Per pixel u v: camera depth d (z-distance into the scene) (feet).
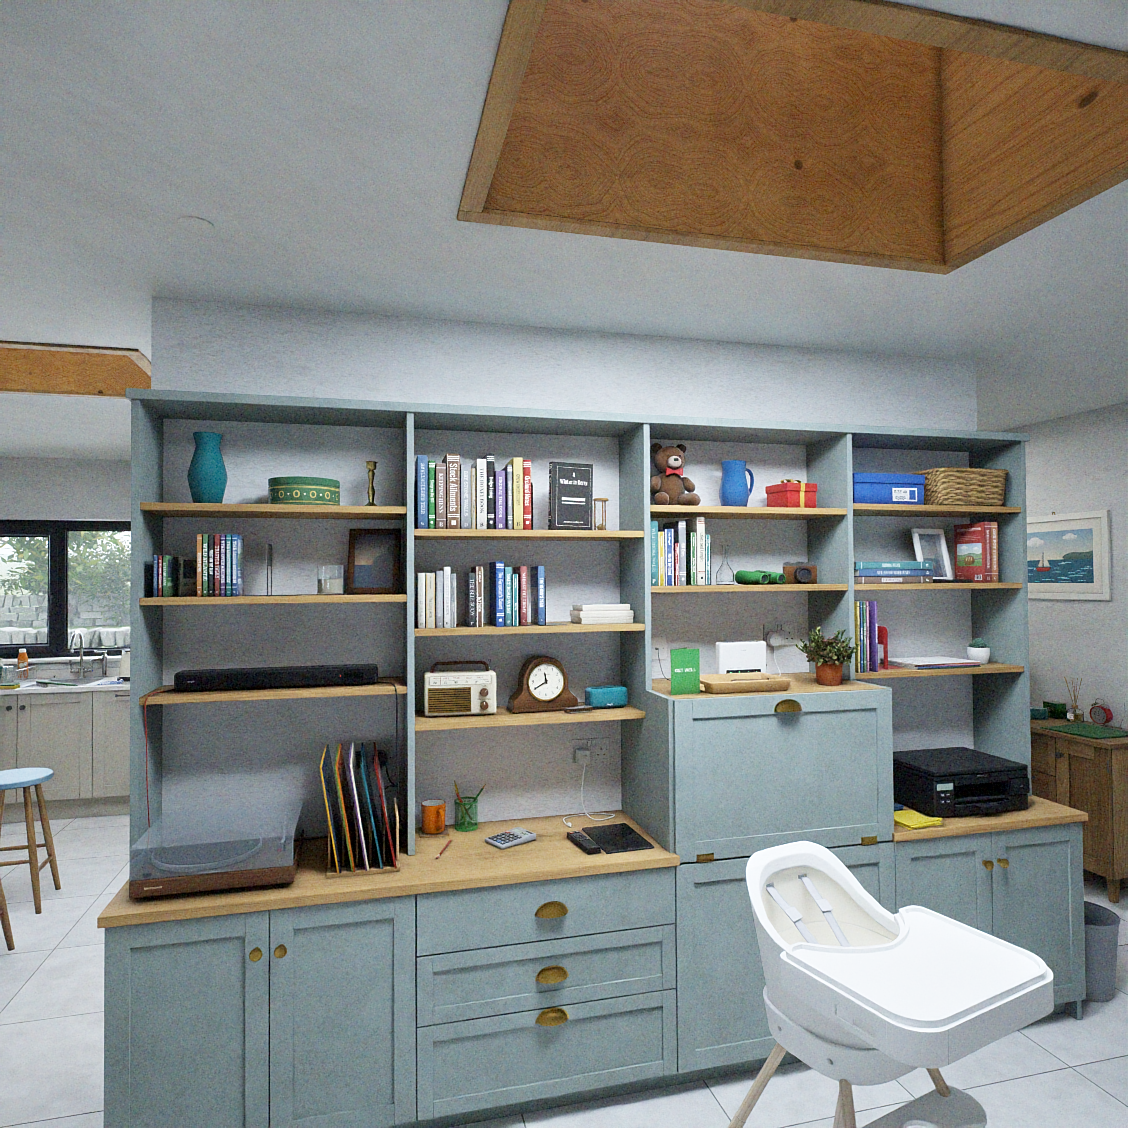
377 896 6.978
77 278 7.610
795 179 6.943
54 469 18.615
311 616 8.442
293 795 8.358
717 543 9.690
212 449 7.729
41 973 10.301
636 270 7.505
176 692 7.521
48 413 13.707
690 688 8.160
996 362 10.833
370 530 8.278
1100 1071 8.122
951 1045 4.329
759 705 8.024
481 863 7.561
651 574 8.637
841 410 10.182
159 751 7.921
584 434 9.157
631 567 8.925
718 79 6.768
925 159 7.301
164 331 8.126
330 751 8.464
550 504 8.448
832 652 8.631
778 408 9.946
